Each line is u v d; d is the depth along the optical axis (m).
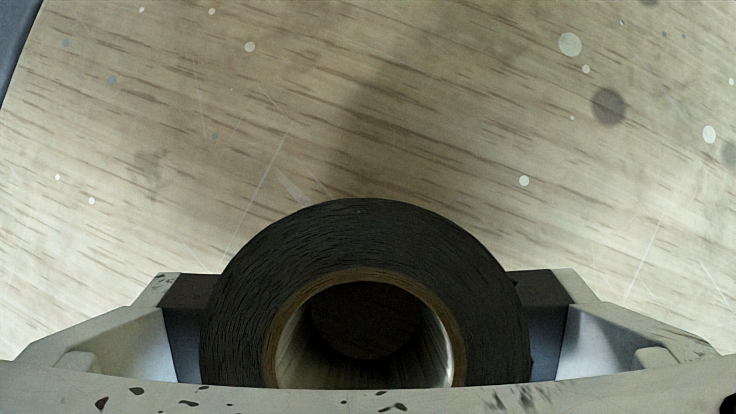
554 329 0.083
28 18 0.178
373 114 0.122
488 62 0.122
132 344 0.076
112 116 0.121
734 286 0.123
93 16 0.121
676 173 0.123
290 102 0.122
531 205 0.123
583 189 0.123
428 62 0.122
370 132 0.122
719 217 0.123
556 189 0.123
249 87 0.122
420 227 0.074
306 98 0.122
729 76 0.123
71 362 0.061
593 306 0.080
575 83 0.123
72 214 0.121
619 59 0.123
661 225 0.123
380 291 0.122
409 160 0.122
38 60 0.121
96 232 0.121
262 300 0.074
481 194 0.122
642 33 0.123
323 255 0.074
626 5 0.123
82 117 0.121
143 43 0.121
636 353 0.064
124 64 0.121
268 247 0.074
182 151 0.122
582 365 0.080
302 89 0.122
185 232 0.122
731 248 0.123
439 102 0.122
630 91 0.123
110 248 0.121
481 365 0.074
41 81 0.121
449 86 0.122
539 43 0.123
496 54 0.122
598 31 0.123
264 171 0.122
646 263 0.123
